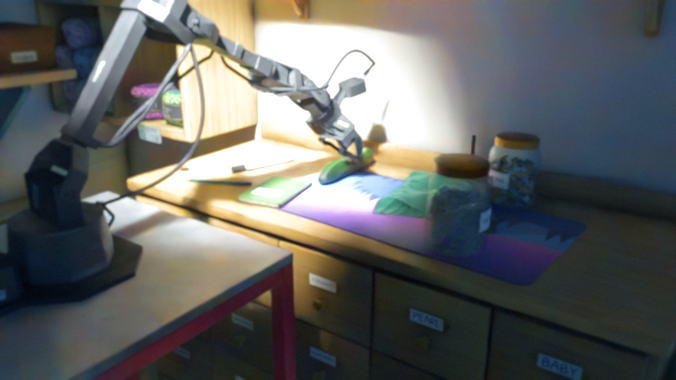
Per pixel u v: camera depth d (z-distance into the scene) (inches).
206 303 30.74
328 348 40.48
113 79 32.77
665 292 31.55
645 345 27.87
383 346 37.52
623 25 39.77
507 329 31.98
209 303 30.92
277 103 59.26
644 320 29.00
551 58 42.96
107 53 33.24
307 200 43.82
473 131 48.00
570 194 43.99
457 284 32.86
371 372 38.81
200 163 52.53
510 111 45.78
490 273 33.23
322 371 41.38
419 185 45.85
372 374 38.77
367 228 39.03
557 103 43.60
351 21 51.67
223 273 33.57
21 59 54.36
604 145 42.57
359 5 50.77
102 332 28.08
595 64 41.41
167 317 29.28
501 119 46.37
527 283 32.18
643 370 28.40
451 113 48.67
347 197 44.44
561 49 42.40
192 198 44.40
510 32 44.11
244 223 41.65
